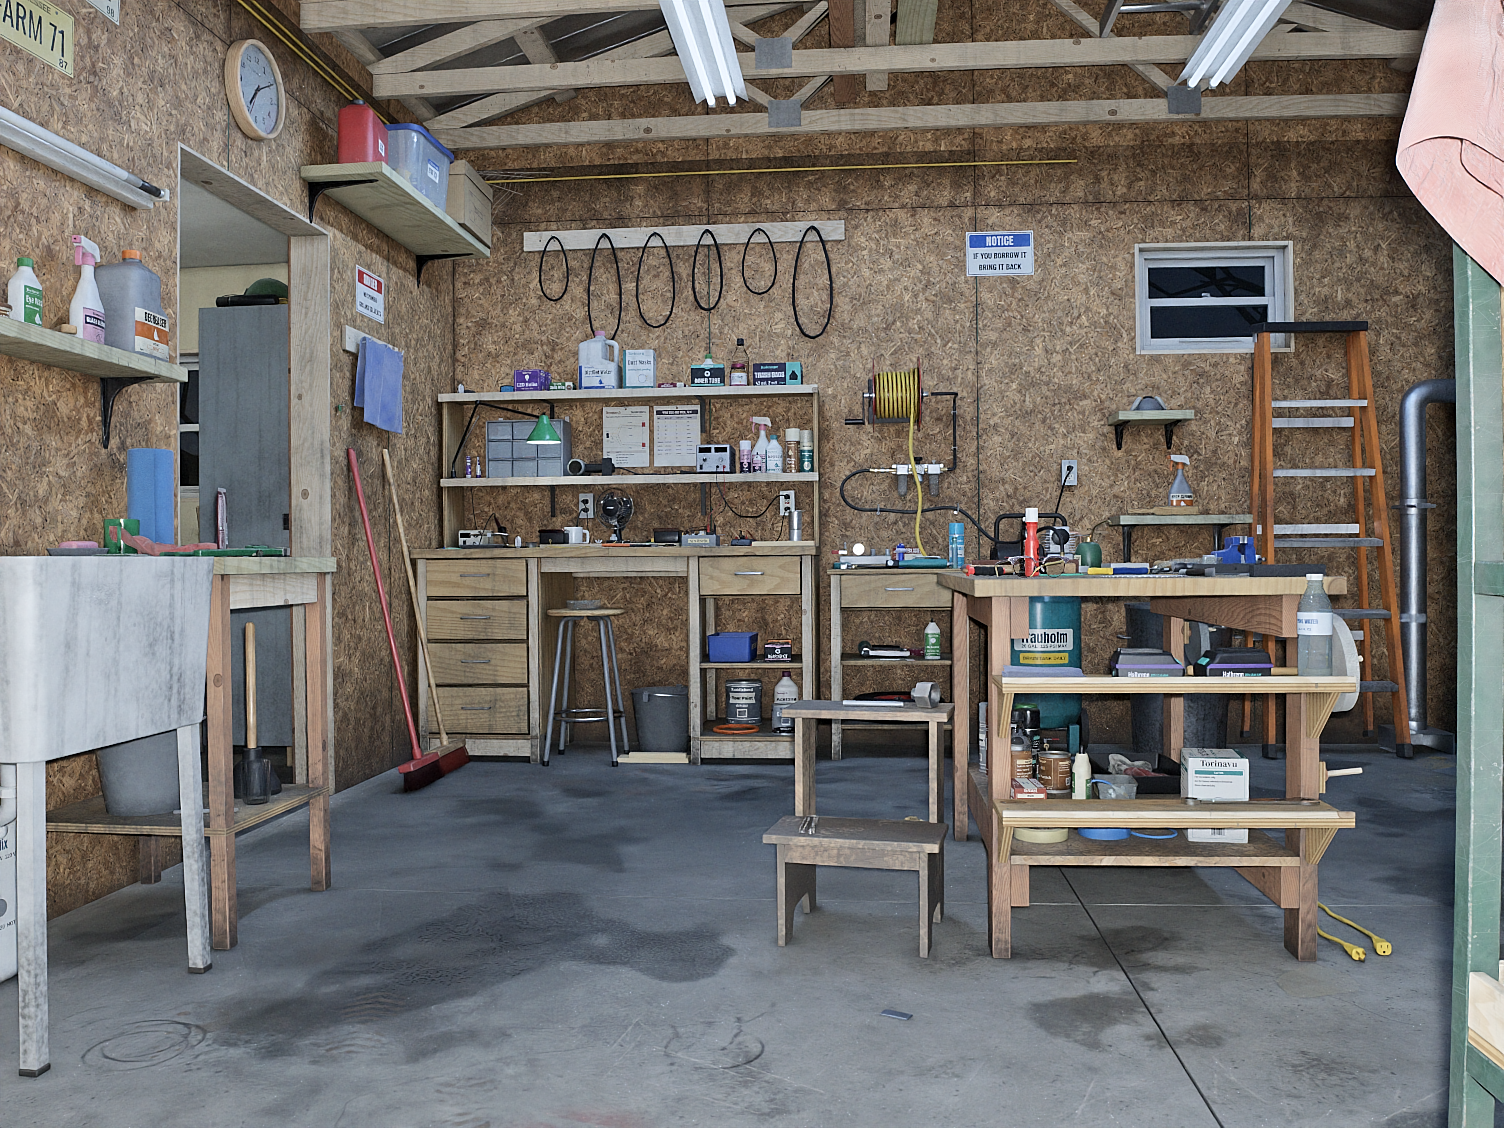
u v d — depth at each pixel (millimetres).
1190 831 2505
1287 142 5082
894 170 5252
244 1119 1717
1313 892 2355
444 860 3259
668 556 4795
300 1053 1958
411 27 4448
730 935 2593
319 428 4173
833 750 4862
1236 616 2655
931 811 2601
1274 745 4721
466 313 5453
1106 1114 1722
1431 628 5043
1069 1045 1975
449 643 4856
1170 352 5141
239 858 3275
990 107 4904
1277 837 3416
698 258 5344
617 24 4939
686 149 5344
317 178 3968
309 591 2900
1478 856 885
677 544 4981
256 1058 1936
